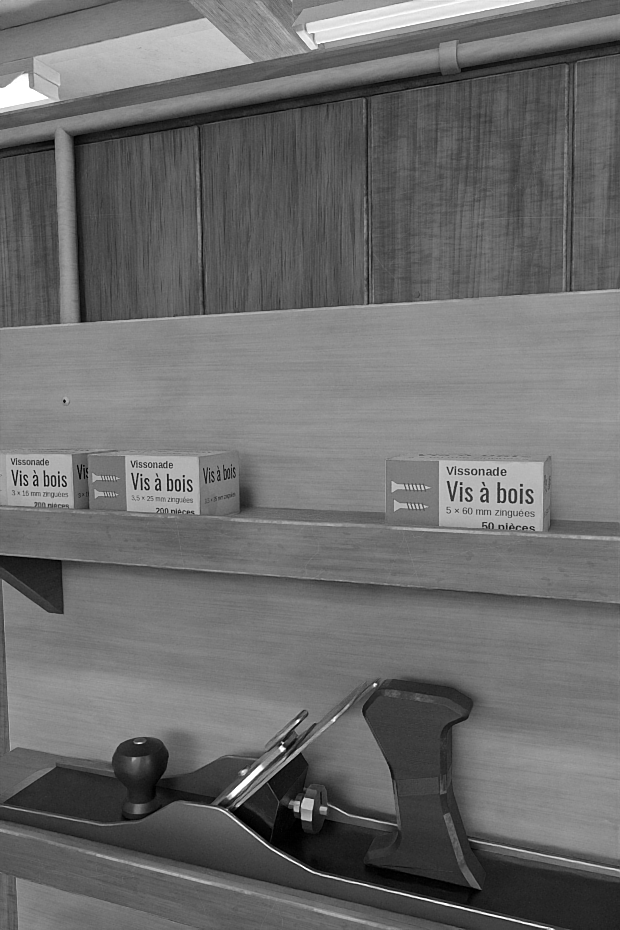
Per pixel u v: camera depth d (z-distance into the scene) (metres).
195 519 0.455
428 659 0.541
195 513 0.498
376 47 0.559
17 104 2.236
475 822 0.537
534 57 0.520
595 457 0.488
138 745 0.555
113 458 0.519
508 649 0.519
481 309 0.508
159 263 0.642
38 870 0.523
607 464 0.486
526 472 0.418
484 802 0.534
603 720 0.500
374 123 0.565
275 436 0.571
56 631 0.664
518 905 0.453
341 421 0.551
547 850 0.520
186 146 0.624
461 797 0.540
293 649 0.580
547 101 0.519
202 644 0.610
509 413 0.506
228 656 0.601
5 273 0.703
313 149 0.584
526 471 0.418
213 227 0.620
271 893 0.460
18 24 2.321
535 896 0.461
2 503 0.558
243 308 0.616
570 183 0.522
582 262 0.519
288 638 0.581
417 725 0.470
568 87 0.515
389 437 0.538
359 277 0.578
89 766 0.625
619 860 0.503
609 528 0.462
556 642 0.507
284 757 0.488
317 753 0.579
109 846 0.532
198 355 0.590
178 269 0.636
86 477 0.549
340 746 0.572
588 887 0.468
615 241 0.510
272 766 0.498
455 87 0.541
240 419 0.581
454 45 0.518
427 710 0.467
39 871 0.523
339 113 0.574
